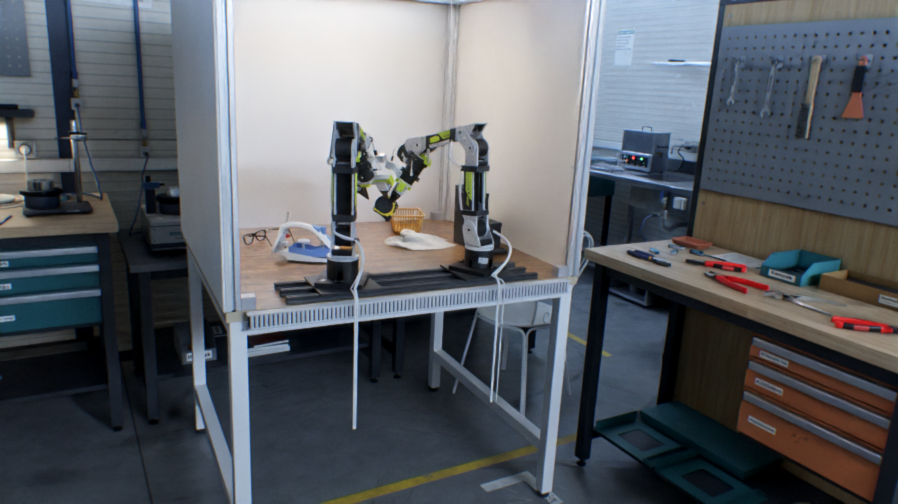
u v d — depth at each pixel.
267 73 2.633
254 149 2.681
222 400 3.103
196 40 1.867
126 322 3.421
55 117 3.056
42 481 2.435
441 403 3.181
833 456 1.804
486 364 3.652
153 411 2.845
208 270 1.976
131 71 3.163
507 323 3.031
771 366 1.945
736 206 2.573
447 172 3.063
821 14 2.231
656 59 5.381
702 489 2.294
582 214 2.229
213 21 1.584
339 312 1.884
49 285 2.559
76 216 2.628
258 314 1.775
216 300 1.910
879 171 2.094
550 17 2.320
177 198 2.863
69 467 2.528
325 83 2.745
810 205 2.298
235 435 1.872
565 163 2.301
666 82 5.310
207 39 1.685
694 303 2.155
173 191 2.890
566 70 2.261
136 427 2.833
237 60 2.572
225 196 1.693
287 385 3.286
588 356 2.604
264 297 1.902
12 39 2.894
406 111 2.935
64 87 3.045
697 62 4.848
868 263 2.163
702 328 2.759
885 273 2.120
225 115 1.647
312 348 3.242
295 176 2.782
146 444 2.708
